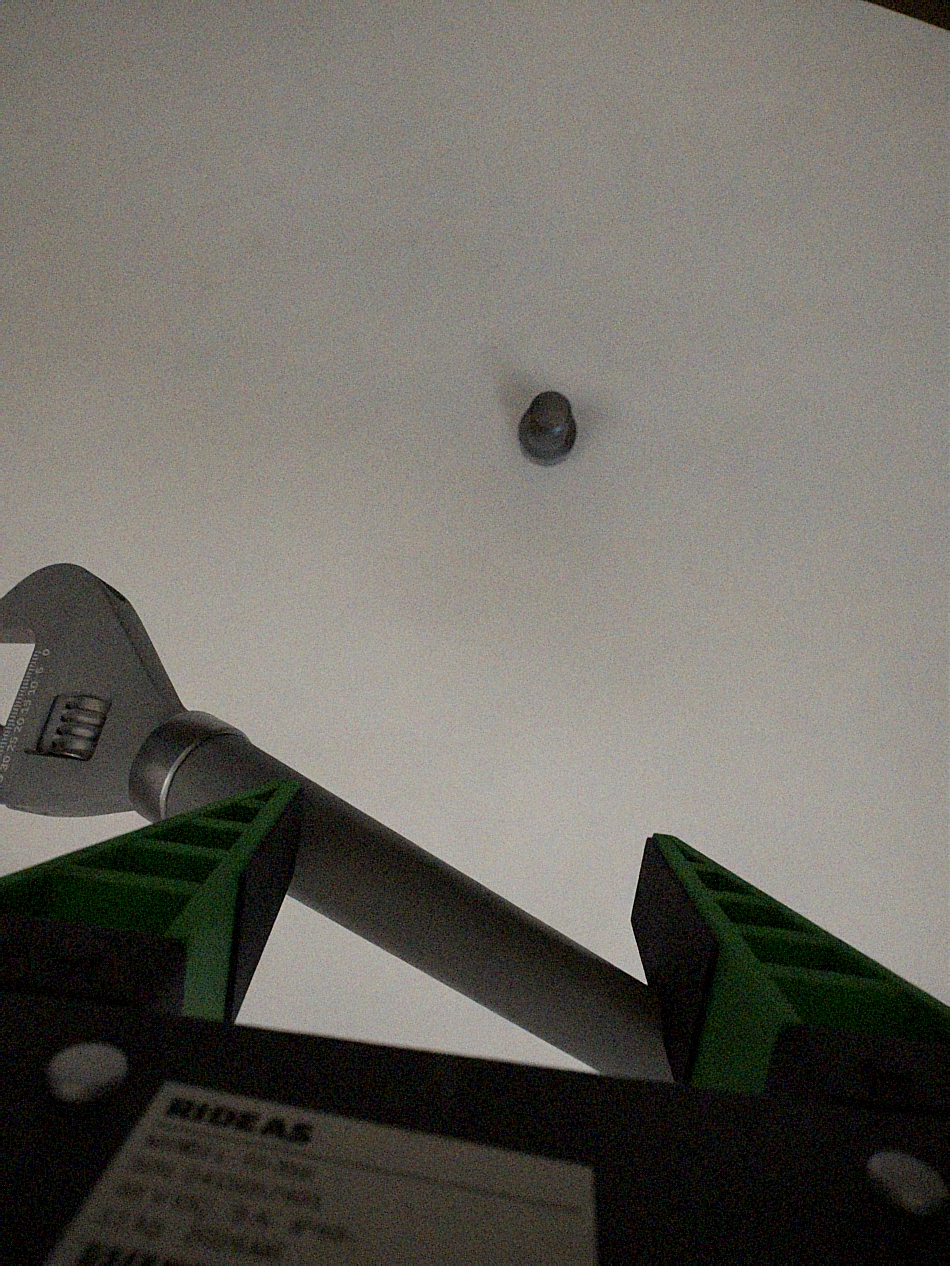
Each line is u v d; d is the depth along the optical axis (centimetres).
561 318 49.8
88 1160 6.3
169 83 50.4
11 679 51.8
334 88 50.0
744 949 12.1
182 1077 7.2
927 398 49.0
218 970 11.9
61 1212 5.8
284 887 16.2
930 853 49.6
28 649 51.7
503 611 50.4
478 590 50.4
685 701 50.0
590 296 49.7
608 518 49.9
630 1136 7.3
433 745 50.8
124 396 51.0
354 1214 6.1
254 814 15.2
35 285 51.1
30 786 20.4
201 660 51.2
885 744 49.6
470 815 50.8
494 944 15.5
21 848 52.1
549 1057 50.9
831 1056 9.7
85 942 9.6
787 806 49.9
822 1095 9.1
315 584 50.8
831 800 49.8
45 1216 5.8
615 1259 6.1
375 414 50.4
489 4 49.5
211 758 18.6
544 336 49.8
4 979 8.9
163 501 51.1
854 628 49.5
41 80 50.8
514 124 49.6
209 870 12.7
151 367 50.9
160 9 50.3
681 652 50.0
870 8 48.5
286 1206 6.1
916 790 49.6
